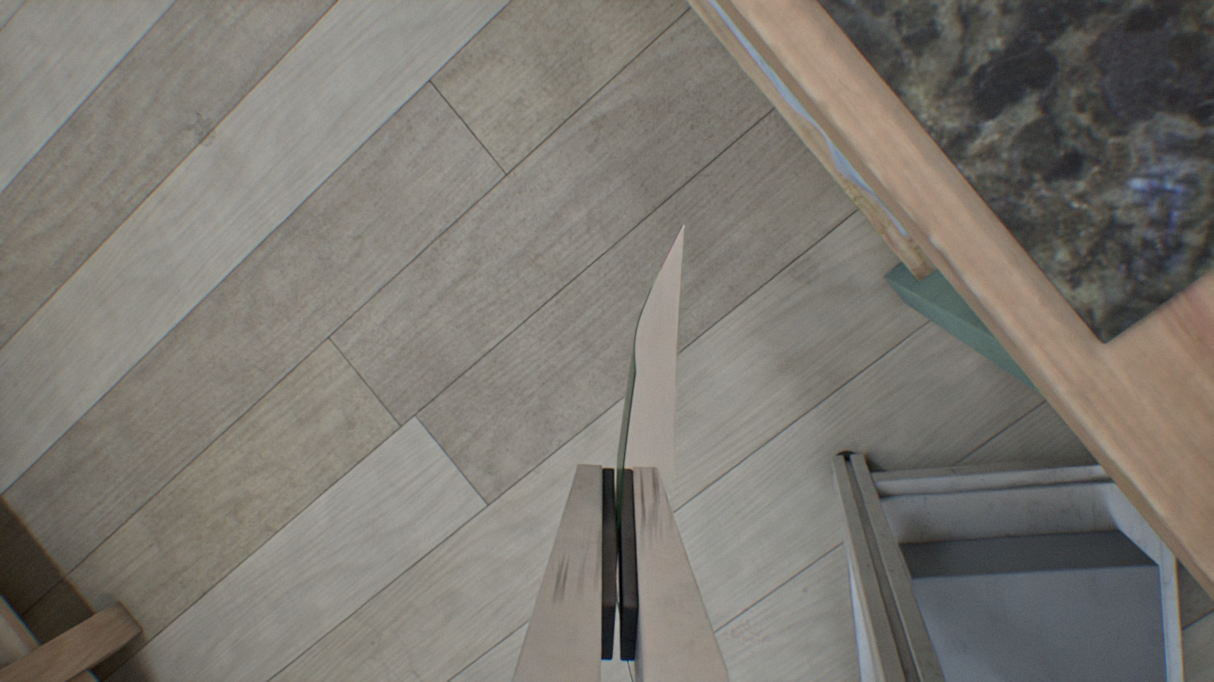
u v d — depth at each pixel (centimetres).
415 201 122.9
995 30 24.5
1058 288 25.1
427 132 121.3
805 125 91.2
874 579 75.4
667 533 12.7
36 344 137.4
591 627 10.9
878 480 102.7
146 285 132.4
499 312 122.8
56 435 138.9
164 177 129.5
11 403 139.6
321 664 135.5
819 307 114.7
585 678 10.1
